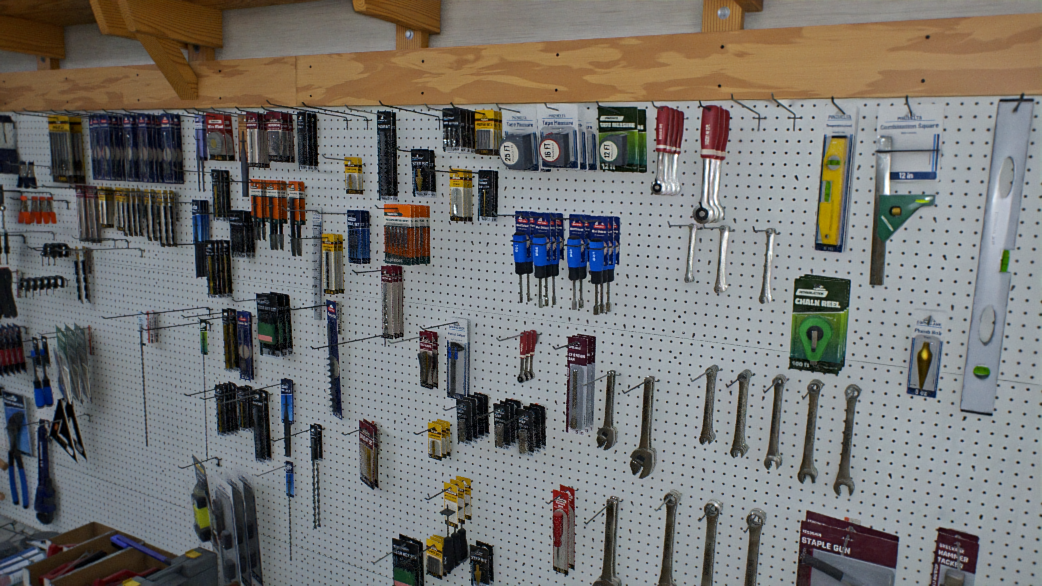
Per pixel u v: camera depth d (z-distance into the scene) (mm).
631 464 1938
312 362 2488
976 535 1607
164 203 2677
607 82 1886
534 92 1983
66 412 3043
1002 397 1580
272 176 2479
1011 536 1601
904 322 1651
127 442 3005
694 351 1879
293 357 2526
